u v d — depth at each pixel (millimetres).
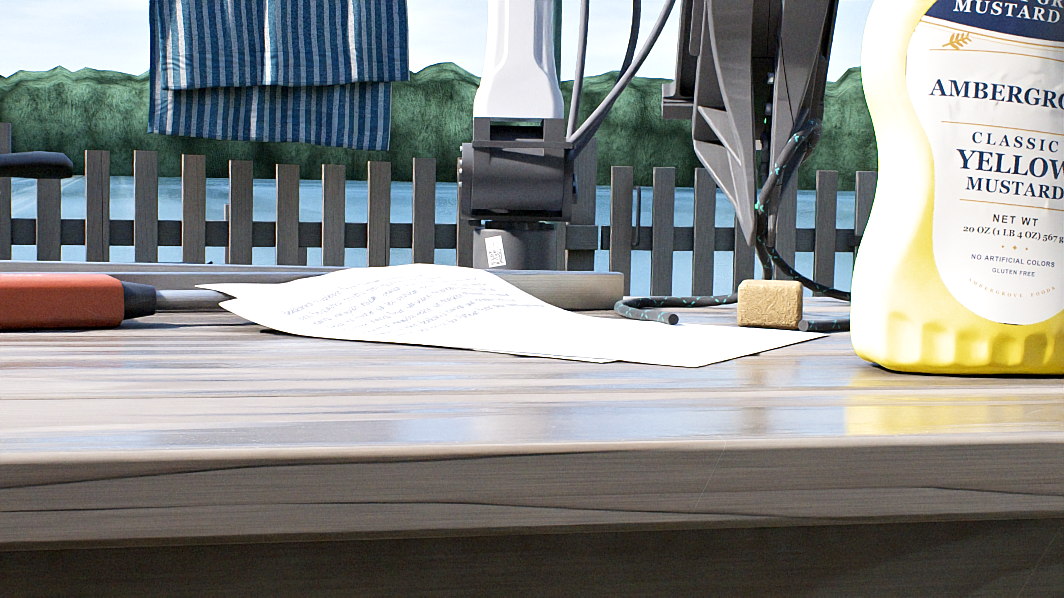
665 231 4911
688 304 860
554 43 4365
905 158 586
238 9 4340
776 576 489
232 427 441
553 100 1242
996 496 459
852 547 494
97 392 502
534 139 1247
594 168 4896
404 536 422
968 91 578
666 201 4905
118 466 404
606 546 477
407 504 421
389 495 420
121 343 638
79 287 685
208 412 467
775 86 796
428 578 465
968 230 581
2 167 2787
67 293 683
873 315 591
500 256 1266
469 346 641
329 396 504
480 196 1249
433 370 574
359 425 449
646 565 480
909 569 499
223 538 411
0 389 505
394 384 535
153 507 407
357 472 418
